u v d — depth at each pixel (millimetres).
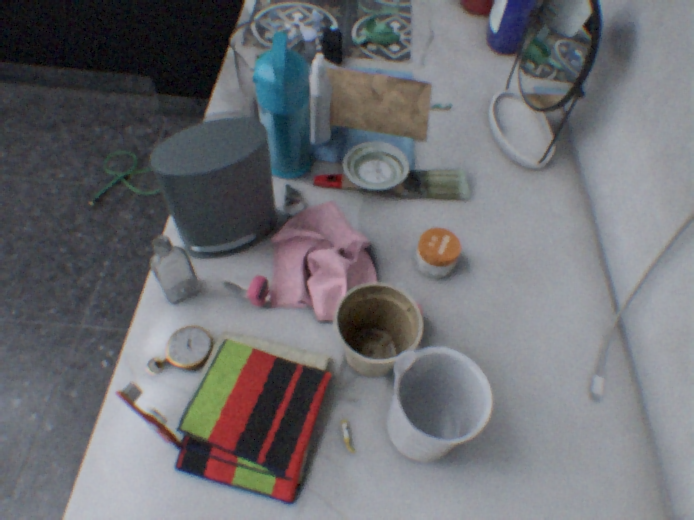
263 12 969
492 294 642
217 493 494
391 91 858
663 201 566
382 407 551
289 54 600
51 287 1672
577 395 573
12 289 1660
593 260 683
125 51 2070
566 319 628
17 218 1822
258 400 523
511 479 517
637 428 555
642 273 593
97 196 1891
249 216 611
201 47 1900
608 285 659
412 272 654
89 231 1809
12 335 1569
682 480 496
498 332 612
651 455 539
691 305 506
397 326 571
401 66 904
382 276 648
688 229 520
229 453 498
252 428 506
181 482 497
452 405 546
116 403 537
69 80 2201
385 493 502
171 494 491
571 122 828
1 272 1693
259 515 485
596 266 677
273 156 698
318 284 607
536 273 665
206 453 498
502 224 709
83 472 497
